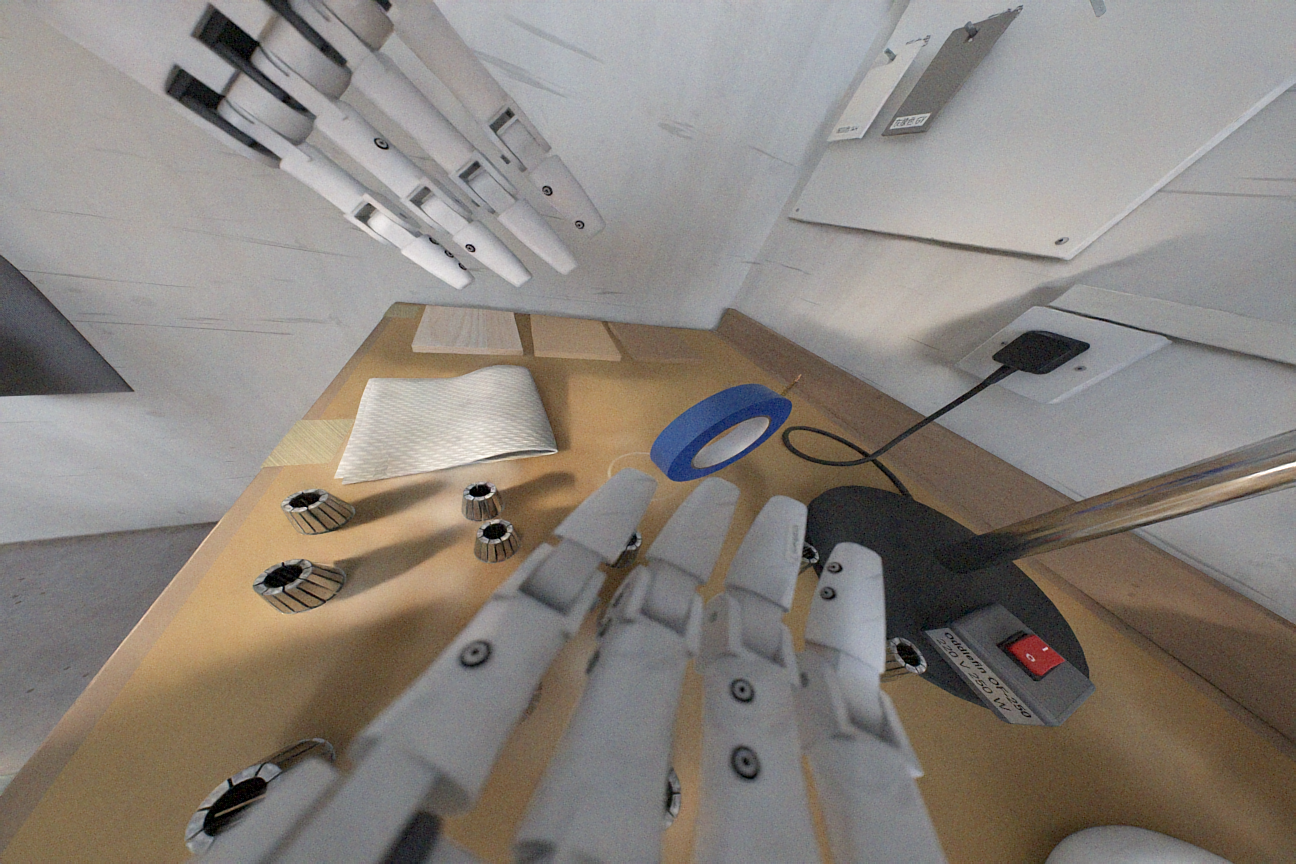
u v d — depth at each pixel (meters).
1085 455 0.284
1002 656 0.161
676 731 0.145
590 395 0.376
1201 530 0.238
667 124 0.439
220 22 0.075
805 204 0.515
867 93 0.400
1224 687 0.218
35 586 0.661
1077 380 0.265
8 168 0.326
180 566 0.739
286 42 0.080
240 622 0.145
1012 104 0.304
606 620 0.056
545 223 0.120
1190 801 0.163
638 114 0.423
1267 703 0.205
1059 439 0.298
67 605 0.647
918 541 0.243
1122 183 0.253
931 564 0.226
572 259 0.130
